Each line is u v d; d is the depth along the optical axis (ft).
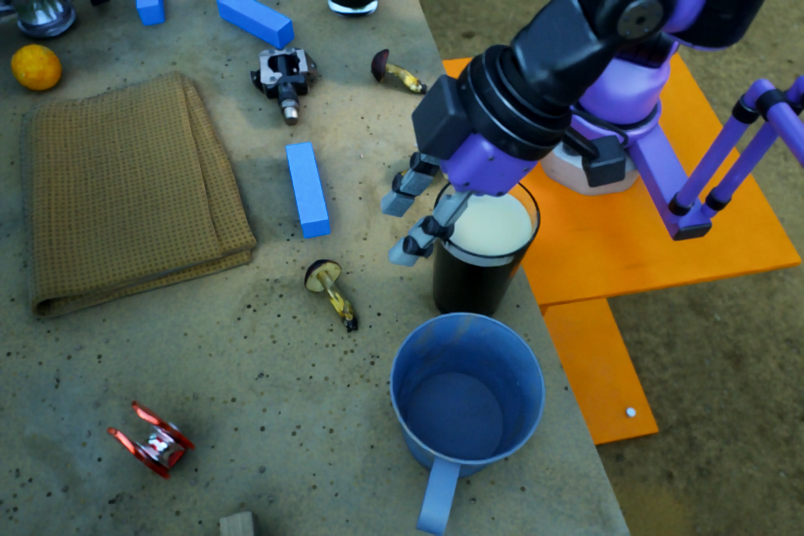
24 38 2.240
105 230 1.726
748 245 2.431
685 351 4.519
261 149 1.988
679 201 2.032
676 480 4.036
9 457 1.461
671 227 2.162
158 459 1.350
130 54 2.202
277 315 1.682
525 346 1.285
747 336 4.610
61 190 1.774
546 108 1.033
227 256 1.753
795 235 5.114
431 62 2.238
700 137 2.728
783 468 4.097
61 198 1.759
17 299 1.681
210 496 1.434
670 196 2.180
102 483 1.439
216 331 1.652
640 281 2.329
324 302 1.707
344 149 2.002
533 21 1.021
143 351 1.616
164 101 1.979
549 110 1.040
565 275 2.332
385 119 2.078
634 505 3.948
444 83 1.073
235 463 1.475
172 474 1.457
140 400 1.548
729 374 4.444
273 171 1.943
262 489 1.446
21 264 1.739
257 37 2.269
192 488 1.442
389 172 1.958
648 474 4.052
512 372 1.379
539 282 2.313
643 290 2.334
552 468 1.492
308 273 1.635
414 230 1.299
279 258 1.777
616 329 4.543
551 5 1.006
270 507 1.425
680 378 4.412
